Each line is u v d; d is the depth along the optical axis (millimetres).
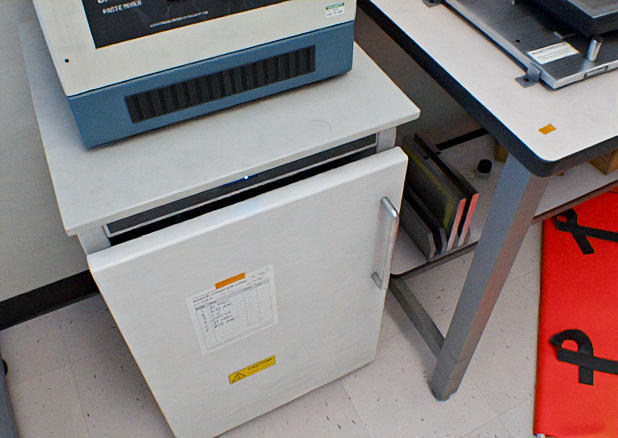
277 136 799
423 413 1409
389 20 923
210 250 842
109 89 711
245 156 772
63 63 659
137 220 793
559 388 1428
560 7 814
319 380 1358
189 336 973
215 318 971
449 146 1942
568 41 843
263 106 842
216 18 711
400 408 1417
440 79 847
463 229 1434
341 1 779
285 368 1229
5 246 1375
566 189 1639
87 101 708
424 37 887
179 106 774
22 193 1296
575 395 1414
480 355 1513
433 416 1404
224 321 990
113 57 684
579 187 1645
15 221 1339
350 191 900
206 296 915
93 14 636
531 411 1411
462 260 1717
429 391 1447
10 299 1497
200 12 695
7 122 1160
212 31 721
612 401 1401
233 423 1301
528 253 1736
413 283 1661
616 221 1794
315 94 862
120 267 779
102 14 641
